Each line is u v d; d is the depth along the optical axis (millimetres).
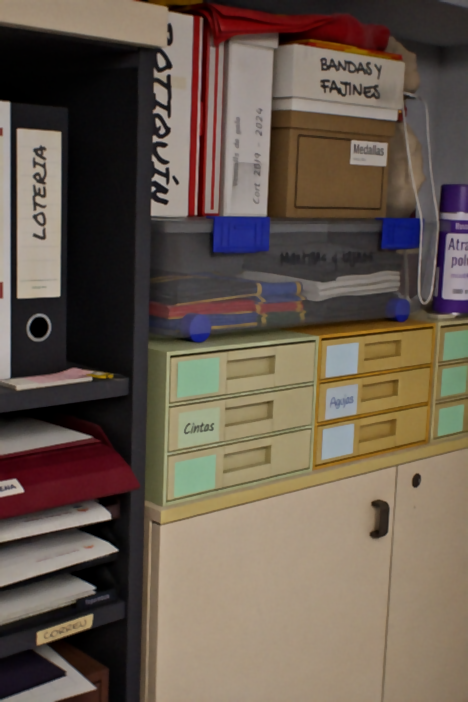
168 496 1292
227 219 1305
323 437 1485
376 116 1528
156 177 1303
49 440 1245
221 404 1332
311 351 1437
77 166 1285
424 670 1740
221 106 1364
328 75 1443
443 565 1733
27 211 1168
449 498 1716
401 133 1608
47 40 1119
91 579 1325
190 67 1315
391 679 1676
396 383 1597
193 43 1313
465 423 1730
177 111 1311
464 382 1708
